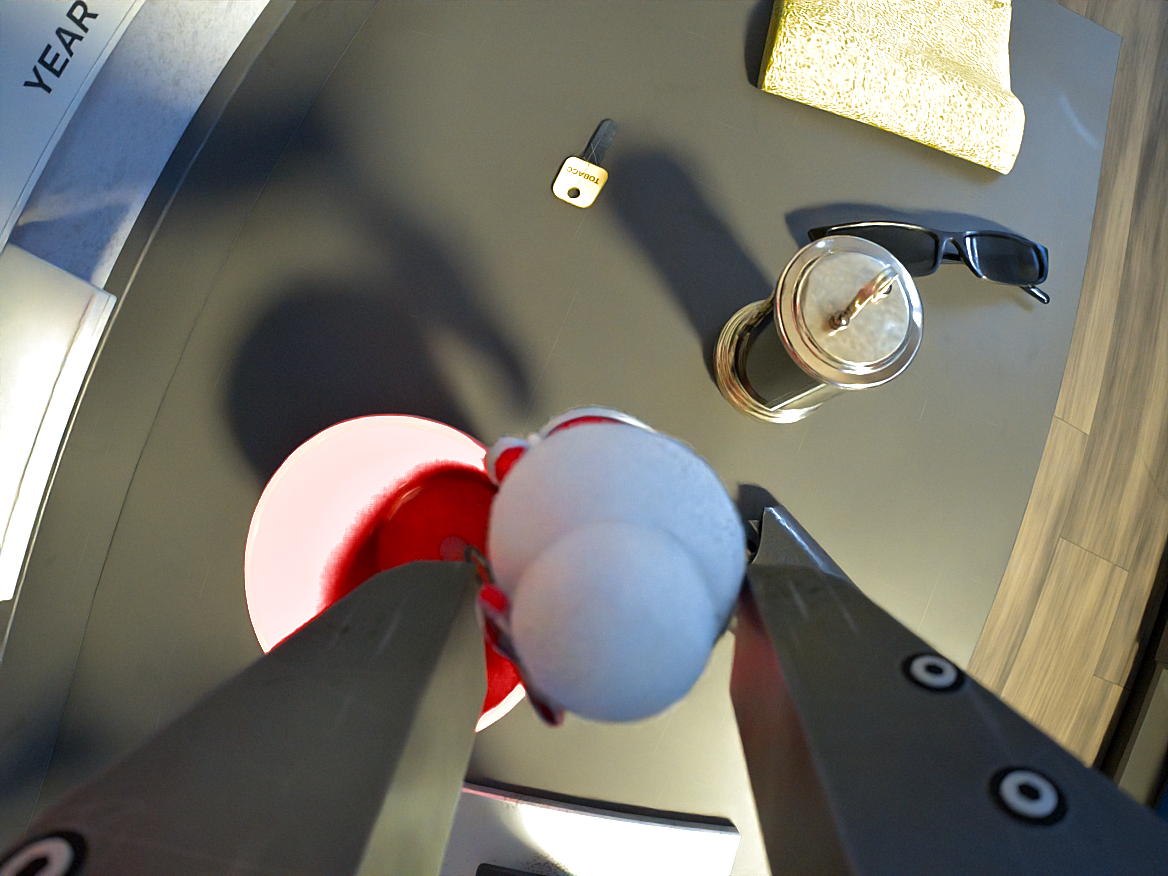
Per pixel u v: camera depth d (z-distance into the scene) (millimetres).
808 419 294
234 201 293
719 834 267
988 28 307
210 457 298
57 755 284
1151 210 1223
